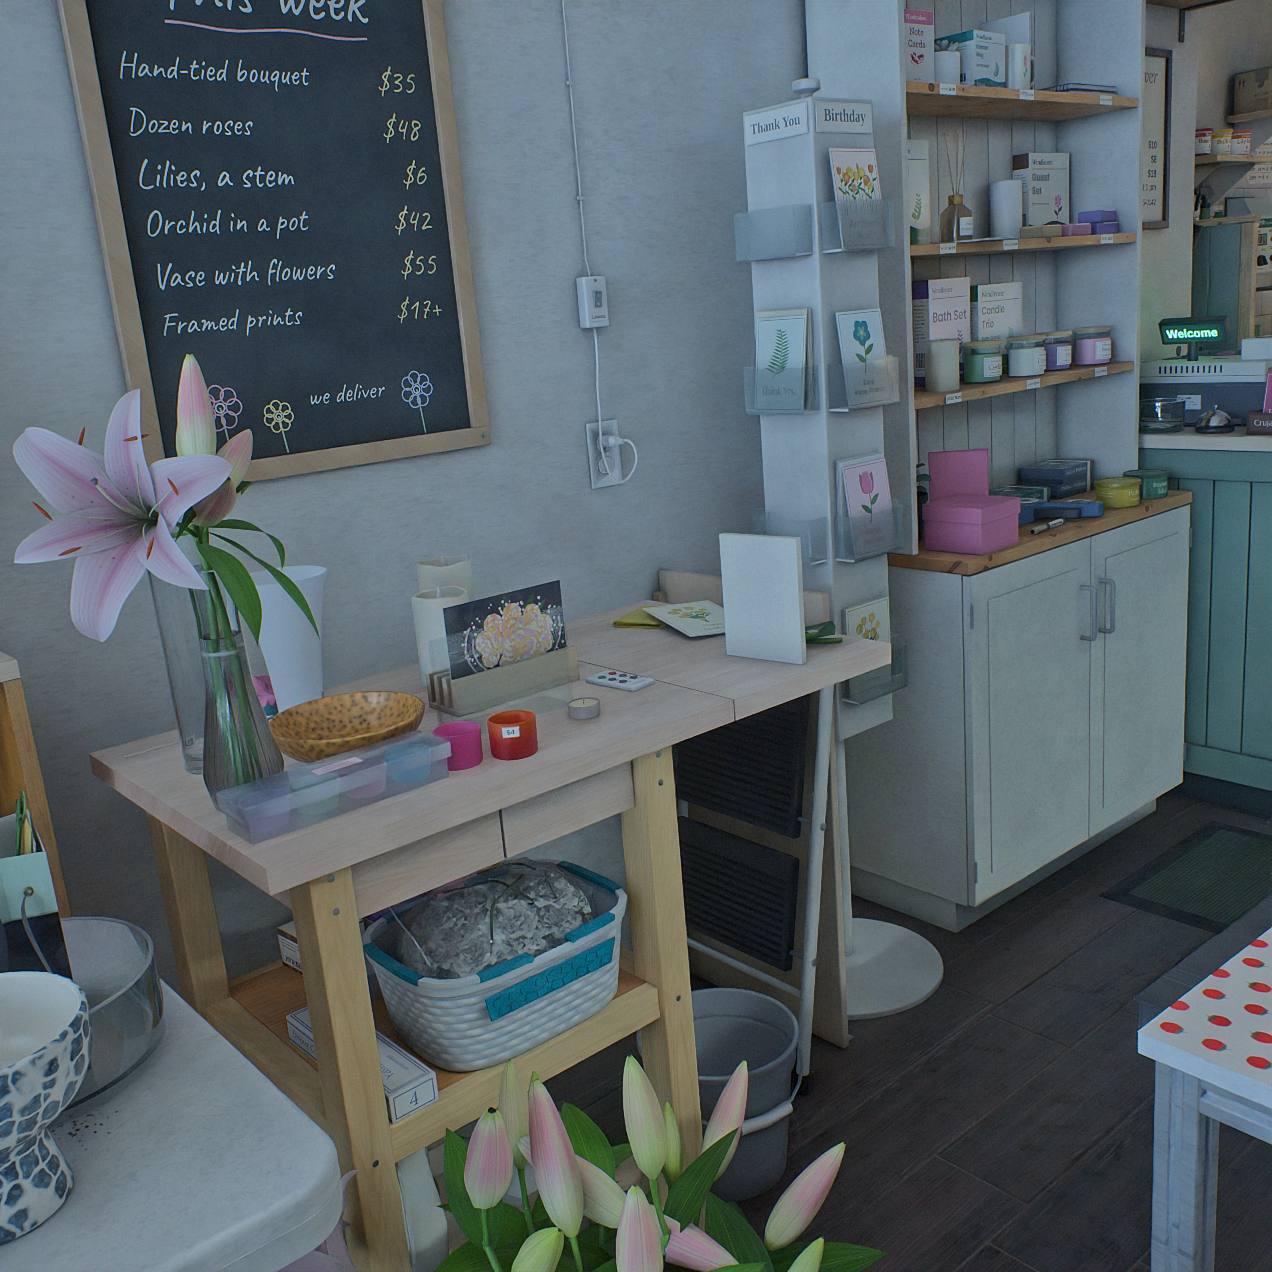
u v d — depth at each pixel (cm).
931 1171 192.8
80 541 106.8
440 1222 157.8
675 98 222.0
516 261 205.3
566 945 142.1
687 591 229.3
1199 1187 102.1
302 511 187.0
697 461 237.4
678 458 234.1
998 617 245.5
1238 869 278.5
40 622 165.3
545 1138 113.3
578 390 217.0
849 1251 124.5
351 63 181.6
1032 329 297.8
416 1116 133.0
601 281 213.9
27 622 164.3
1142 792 294.7
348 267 185.6
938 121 265.2
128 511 107.5
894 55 225.0
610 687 160.4
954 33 264.6
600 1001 148.8
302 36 176.4
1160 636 289.3
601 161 213.5
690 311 231.1
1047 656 259.0
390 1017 146.7
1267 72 465.6
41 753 167.7
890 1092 212.5
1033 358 269.8
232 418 177.4
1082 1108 204.2
